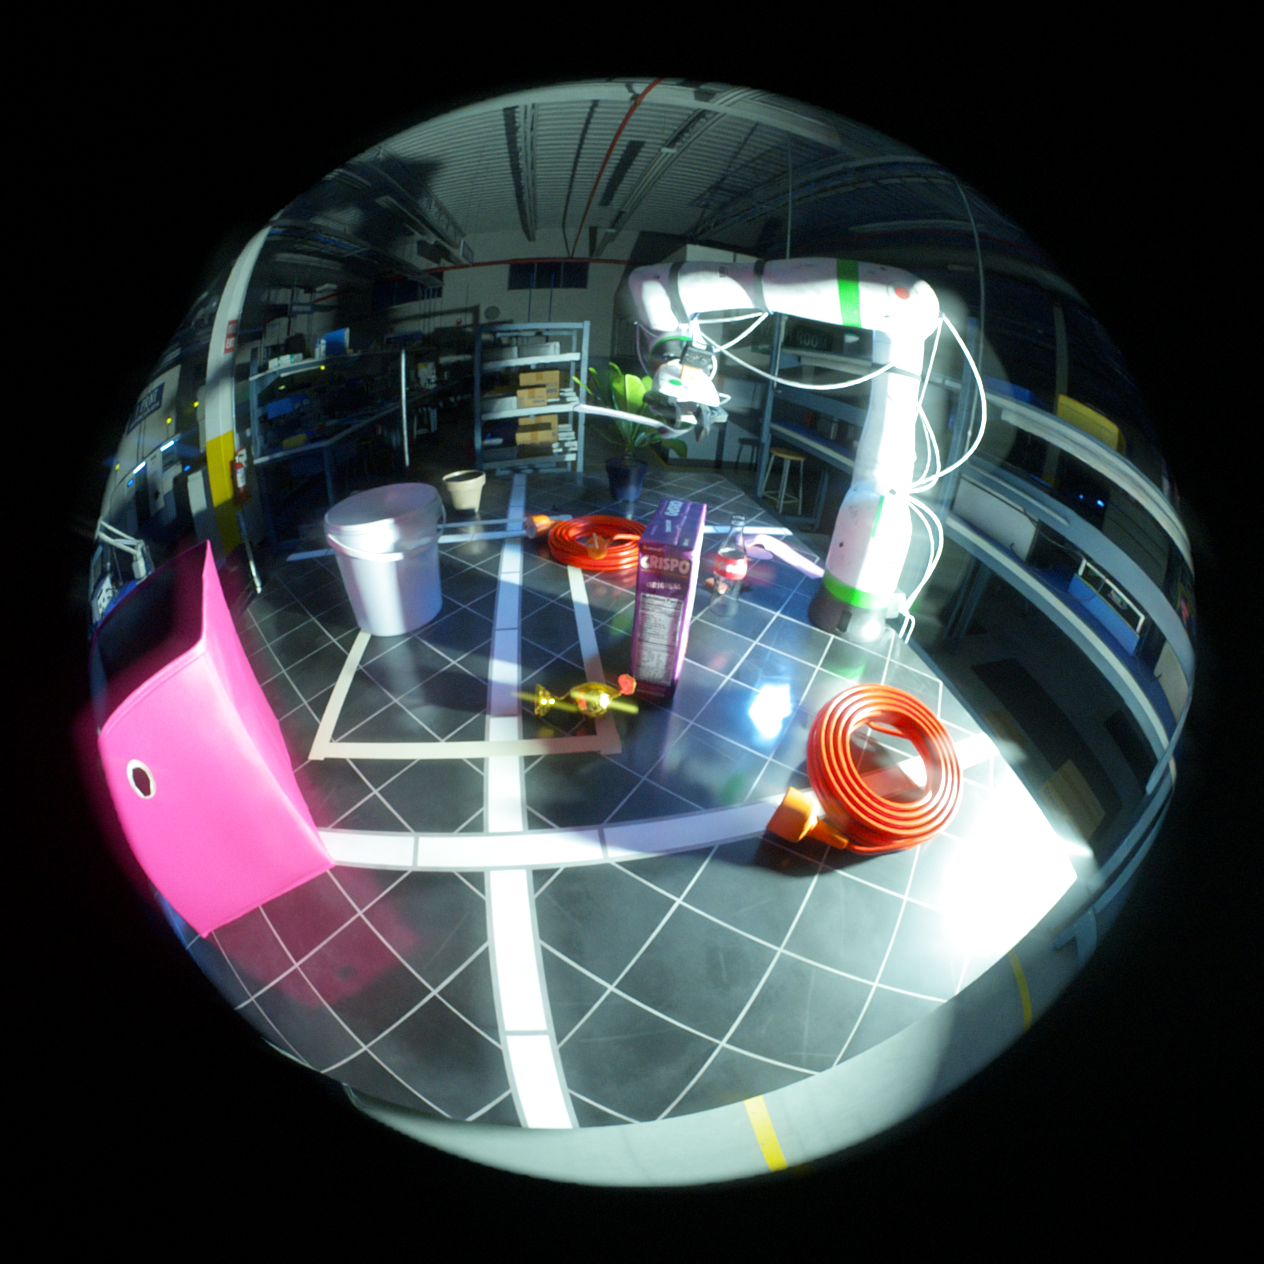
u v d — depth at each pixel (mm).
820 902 371
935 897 356
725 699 615
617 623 747
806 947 330
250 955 211
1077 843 975
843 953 320
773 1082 213
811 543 2761
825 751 471
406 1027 227
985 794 468
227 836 230
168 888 143
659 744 542
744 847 428
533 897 367
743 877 399
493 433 3555
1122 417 4045
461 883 366
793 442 2862
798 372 4725
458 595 786
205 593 243
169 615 303
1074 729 1785
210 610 253
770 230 6120
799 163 2796
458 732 527
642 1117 187
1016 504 1285
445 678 605
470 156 2664
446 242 6575
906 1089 502
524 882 379
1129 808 1158
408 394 4869
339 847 365
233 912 232
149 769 151
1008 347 7467
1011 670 2264
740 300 600
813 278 499
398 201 3608
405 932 310
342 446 2718
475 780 472
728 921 358
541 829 431
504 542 979
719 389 4743
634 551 905
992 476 1285
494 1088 196
